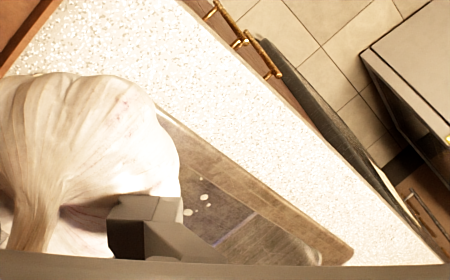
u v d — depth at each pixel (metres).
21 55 0.422
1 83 0.125
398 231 0.808
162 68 0.477
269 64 0.833
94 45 0.439
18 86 0.124
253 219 0.924
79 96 0.116
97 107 0.114
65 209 0.114
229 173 0.589
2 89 0.123
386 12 1.637
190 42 0.469
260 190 0.623
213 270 0.063
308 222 0.699
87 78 0.124
